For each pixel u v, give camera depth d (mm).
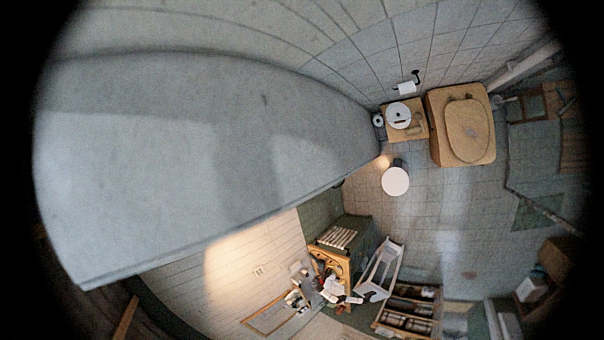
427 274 914
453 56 160
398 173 865
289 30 194
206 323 312
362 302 683
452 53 149
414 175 1070
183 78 142
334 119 573
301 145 406
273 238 978
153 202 112
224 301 514
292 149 378
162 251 103
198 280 445
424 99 670
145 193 101
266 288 819
